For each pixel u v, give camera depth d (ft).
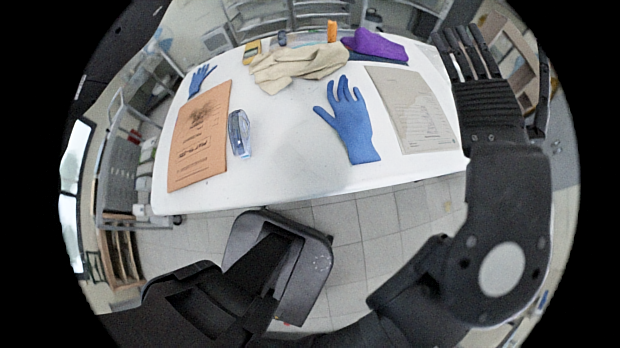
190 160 0.930
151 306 0.186
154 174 0.963
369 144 0.921
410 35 3.847
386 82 1.057
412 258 0.293
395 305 0.264
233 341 0.339
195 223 3.221
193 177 0.899
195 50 3.690
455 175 3.316
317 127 0.978
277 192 0.895
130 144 2.905
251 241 1.958
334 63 1.043
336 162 0.924
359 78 1.079
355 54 1.151
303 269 1.867
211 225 3.211
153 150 2.291
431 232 3.043
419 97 1.026
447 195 3.210
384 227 3.129
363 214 3.208
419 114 0.982
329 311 2.731
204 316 0.438
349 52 1.160
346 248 3.065
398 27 4.188
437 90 1.073
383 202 3.246
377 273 2.907
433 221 3.094
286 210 3.266
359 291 2.826
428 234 3.032
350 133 0.918
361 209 3.232
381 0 2.734
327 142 0.953
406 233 3.074
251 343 0.360
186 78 1.272
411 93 1.034
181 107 1.082
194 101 1.077
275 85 1.000
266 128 0.989
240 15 2.951
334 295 2.827
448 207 3.129
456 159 0.913
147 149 2.313
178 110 1.119
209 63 1.289
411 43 1.301
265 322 0.572
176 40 2.442
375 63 1.135
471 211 0.173
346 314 2.689
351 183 0.896
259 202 0.896
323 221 3.201
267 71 1.076
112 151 1.820
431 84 1.090
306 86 1.064
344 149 0.941
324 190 0.894
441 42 0.265
